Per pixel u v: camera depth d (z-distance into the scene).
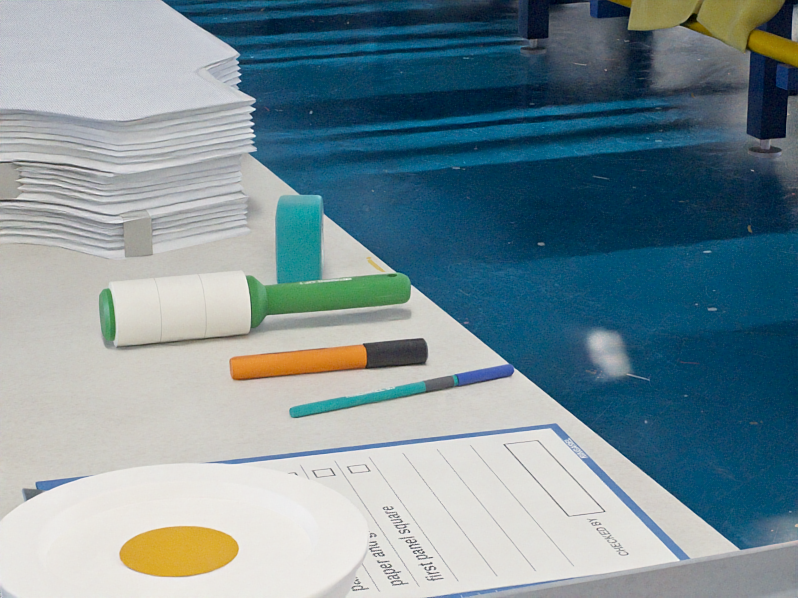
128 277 1.635
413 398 1.369
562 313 4.142
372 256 1.689
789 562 0.986
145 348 1.469
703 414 3.592
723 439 3.478
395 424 1.323
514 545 1.135
